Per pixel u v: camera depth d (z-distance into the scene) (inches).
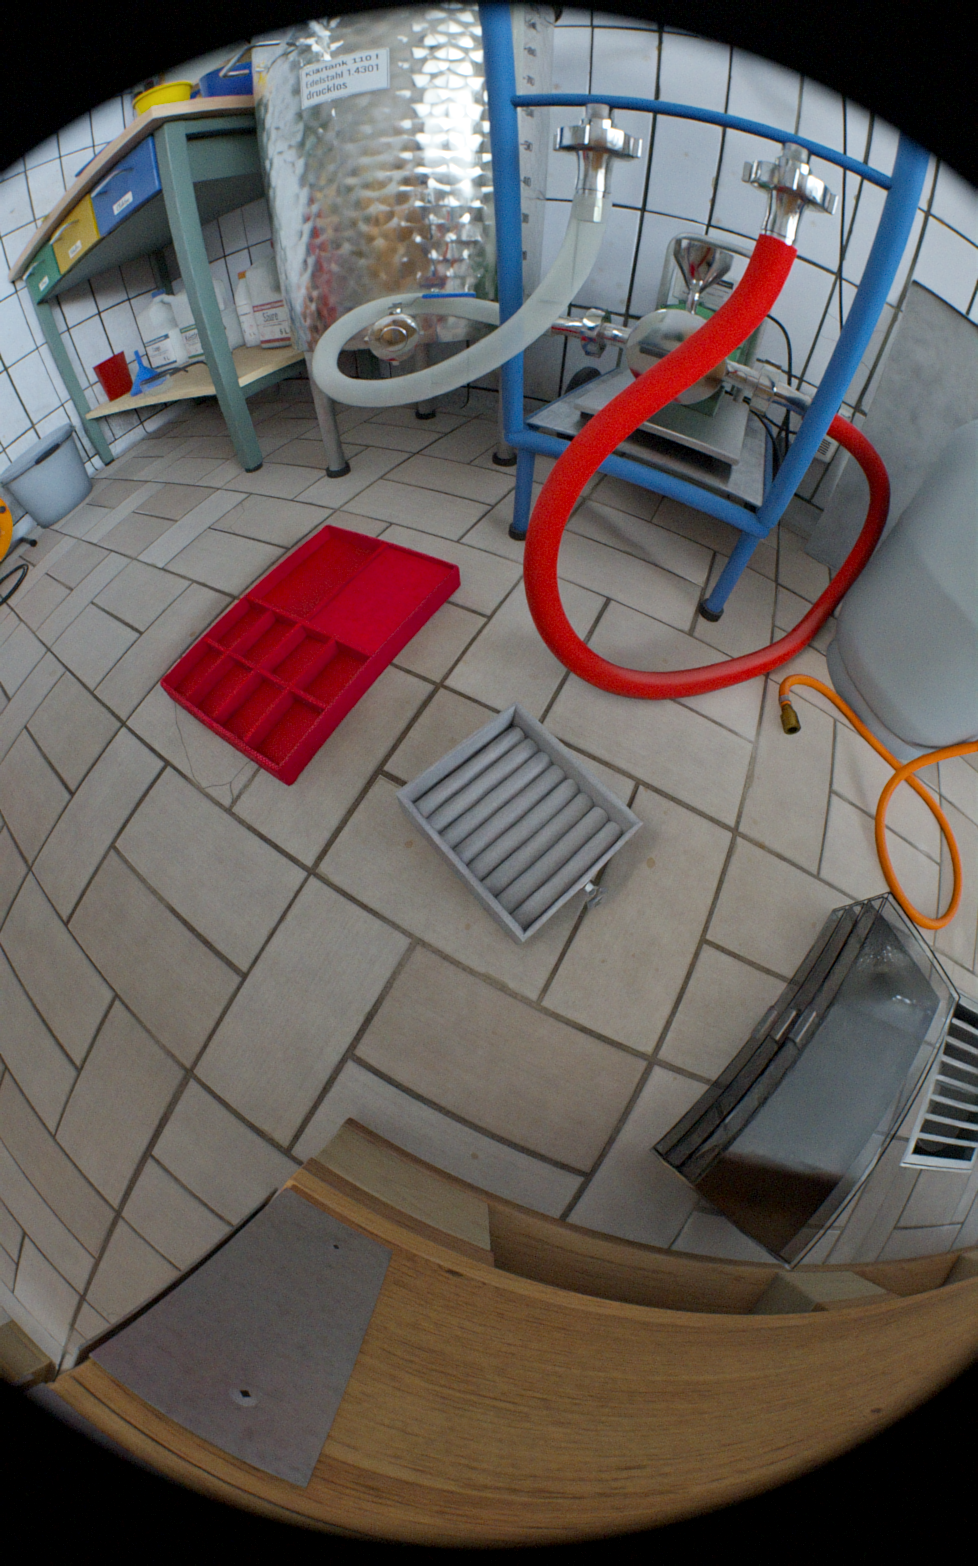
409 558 21.87
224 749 18.18
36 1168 8.44
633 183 10.87
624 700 19.40
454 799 16.04
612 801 15.11
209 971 14.10
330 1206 6.82
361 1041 13.40
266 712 17.46
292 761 16.71
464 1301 5.04
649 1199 10.64
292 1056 12.99
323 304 14.71
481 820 15.80
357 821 16.85
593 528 25.22
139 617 22.33
